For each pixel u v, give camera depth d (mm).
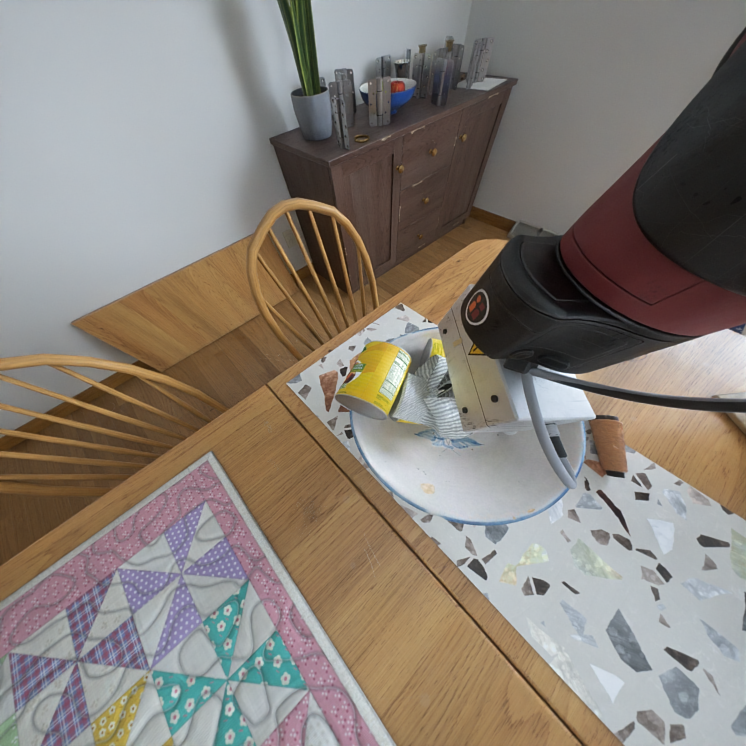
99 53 690
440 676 279
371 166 1041
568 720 258
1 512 1101
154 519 378
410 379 334
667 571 308
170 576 341
